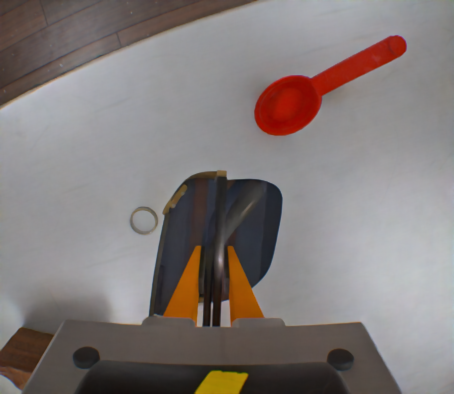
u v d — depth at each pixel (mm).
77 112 291
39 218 315
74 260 327
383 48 230
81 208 313
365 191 314
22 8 1009
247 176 308
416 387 383
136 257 326
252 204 170
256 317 111
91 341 78
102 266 329
